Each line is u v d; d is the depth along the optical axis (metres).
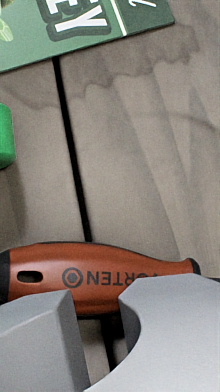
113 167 0.279
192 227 0.283
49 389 0.149
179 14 0.291
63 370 0.155
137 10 0.285
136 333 0.140
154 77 0.286
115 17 0.283
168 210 0.282
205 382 0.102
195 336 0.117
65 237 0.273
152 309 0.136
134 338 0.144
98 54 0.282
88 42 0.280
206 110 0.289
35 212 0.272
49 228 0.272
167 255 0.280
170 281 0.164
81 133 0.278
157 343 0.117
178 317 0.128
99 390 0.105
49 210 0.273
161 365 0.109
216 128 0.289
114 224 0.277
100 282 0.248
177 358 0.110
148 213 0.280
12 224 0.270
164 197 0.282
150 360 0.111
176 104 0.287
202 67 0.291
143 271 0.255
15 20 0.275
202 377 0.103
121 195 0.279
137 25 0.285
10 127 0.239
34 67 0.277
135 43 0.286
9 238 0.269
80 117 0.279
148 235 0.279
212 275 0.283
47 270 0.245
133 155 0.281
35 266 0.246
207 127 0.288
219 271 0.284
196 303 0.135
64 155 0.276
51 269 0.246
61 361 0.155
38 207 0.272
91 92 0.280
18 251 0.250
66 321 0.164
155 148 0.283
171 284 0.160
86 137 0.278
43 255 0.249
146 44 0.287
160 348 0.115
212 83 0.291
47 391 0.149
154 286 0.160
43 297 0.170
